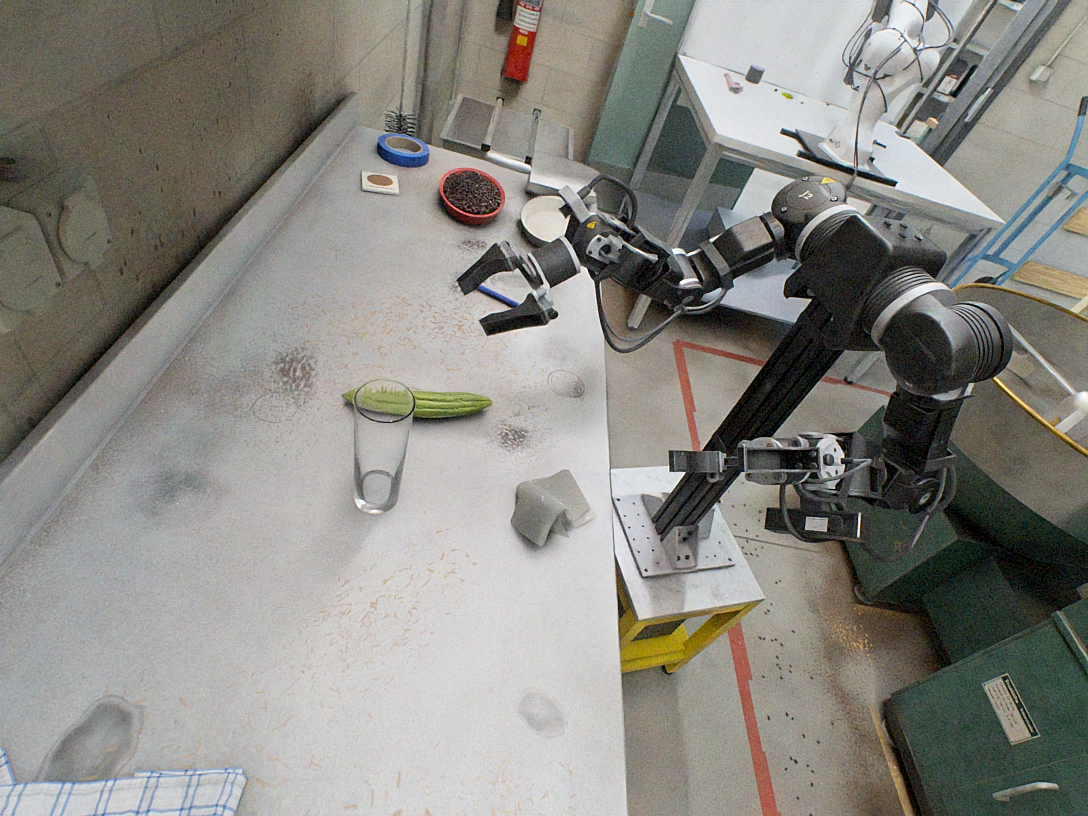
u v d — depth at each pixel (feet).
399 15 5.225
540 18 9.844
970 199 7.539
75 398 1.839
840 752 4.968
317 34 3.375
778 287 9.286
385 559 1.981
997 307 6.166
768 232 2.892
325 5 3.399
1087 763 3.635
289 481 2.091
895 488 2.423
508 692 1.785
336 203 3.482
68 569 1.697
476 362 2.815
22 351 1.668
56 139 1.621
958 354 2.094
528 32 9.570
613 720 1.810
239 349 2.467
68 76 1.614
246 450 2.133
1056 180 11.404
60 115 1.616
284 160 3.299
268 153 3.060
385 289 3.025
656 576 3.883
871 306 2.402
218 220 2.672
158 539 1.825
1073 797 3.669
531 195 4.274
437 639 1.840
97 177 1.817
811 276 2.675
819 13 8.698
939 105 17.600
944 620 5.624
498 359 2.874
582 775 1.679
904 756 4.936
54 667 1.524
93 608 1.644
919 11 6.230
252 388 2.341
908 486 2.467
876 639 5.901
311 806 1.465
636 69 9.404
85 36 1.643
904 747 4.955
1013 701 4.169
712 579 3.988
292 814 1.445
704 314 9.583
